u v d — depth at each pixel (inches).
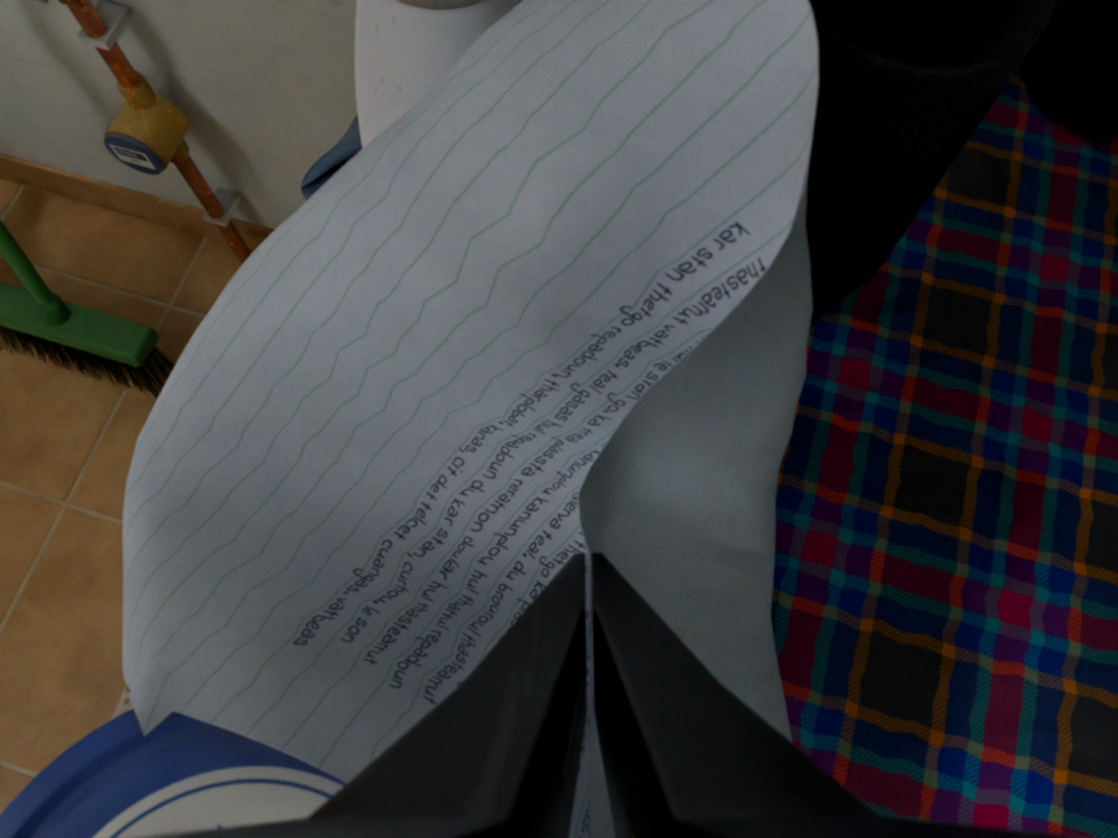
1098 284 13.33
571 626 3.95
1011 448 12.37
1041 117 14.47
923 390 12.66
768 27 4.71
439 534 7.89
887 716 11.04
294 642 6.57
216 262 53.26
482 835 2.33
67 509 47.58
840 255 11.00
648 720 3.19
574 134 5.31
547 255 5.70
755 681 6.18
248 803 6.02
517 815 2.80
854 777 10.77
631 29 5.13
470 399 7.28
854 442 12.36
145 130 38.01
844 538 11.86
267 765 6.11
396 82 8.54
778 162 4.97
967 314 13.13
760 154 5.03
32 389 50.06
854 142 9.01
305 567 7.30
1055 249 13.54
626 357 6.48
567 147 5.35
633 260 5.69
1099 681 11.24
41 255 53.23
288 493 7.67
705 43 4.91
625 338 6.30
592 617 4.51
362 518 7.73
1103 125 13.57
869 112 8.57
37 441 48.94
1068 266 13.44
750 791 2.78
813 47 4.45
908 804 10.67
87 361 49.59
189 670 6.28
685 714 3.22
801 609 11.50
